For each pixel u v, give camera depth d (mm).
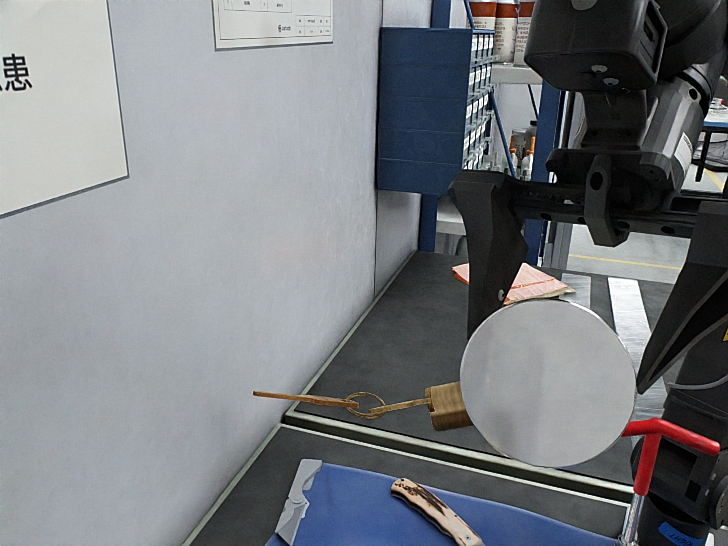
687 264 253
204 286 604
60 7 391
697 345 536
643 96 274
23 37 369
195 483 639
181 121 531
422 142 1050
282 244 764
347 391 883
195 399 617
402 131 1055
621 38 230
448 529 624
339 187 933
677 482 534
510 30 1429
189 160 551
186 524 633
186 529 635
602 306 1175
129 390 513
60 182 411
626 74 252
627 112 283
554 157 299
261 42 644
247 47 619
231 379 684
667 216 281
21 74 371
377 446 773
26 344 403
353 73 923
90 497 485
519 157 2061
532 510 670
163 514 589
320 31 784
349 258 1026
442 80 1003
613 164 285
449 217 1512
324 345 966
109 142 450
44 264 409
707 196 4646
